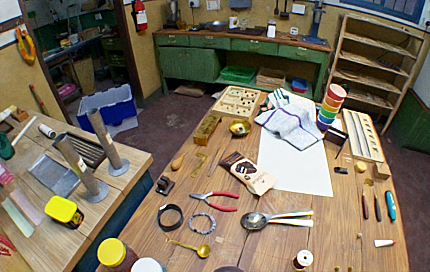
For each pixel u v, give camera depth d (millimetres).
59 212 370
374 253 373
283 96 844
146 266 315
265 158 635
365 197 499
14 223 373
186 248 422
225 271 369
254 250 416
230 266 364
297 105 761
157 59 2351
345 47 1792
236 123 755
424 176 1423
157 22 2136
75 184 477
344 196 510
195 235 448
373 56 1711
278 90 856
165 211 497
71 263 336
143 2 1816
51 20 2926
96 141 636
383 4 1366
